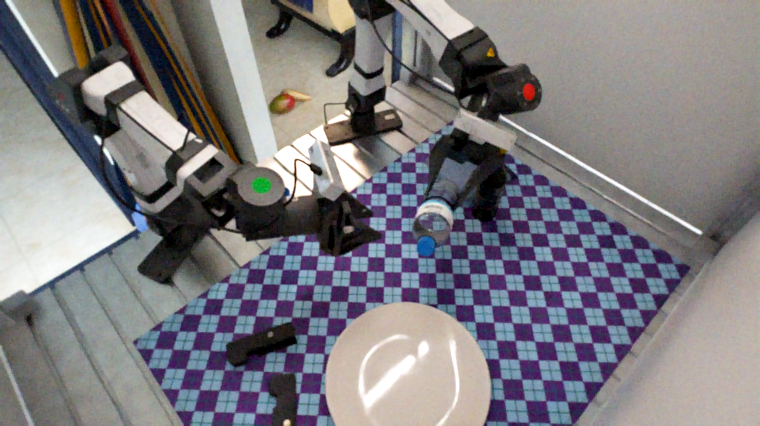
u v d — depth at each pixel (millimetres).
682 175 925
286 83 2729
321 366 794
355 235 687
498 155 710
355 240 698
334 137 1148
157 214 817
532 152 1120
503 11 1028
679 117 868
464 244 950
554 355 800
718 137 836
